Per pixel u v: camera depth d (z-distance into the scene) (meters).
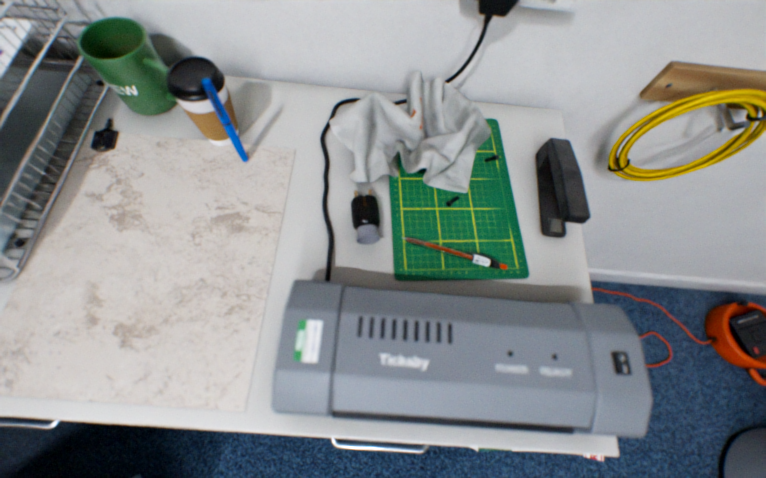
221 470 1.067
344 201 0.471
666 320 1.342
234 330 0.398
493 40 0.477
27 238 0.417
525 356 0.326
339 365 0.312
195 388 0.373
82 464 1.049
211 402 0.369
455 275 0.439
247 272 0.424
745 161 0.677
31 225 0.430
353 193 0.476
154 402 0.365
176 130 0.496
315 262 0.436
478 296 0.393
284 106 0.525
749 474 1.074
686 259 1.156
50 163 0.463
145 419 0.360
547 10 0.435
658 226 0.952
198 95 0.395
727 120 0.484
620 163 0.596
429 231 0.459
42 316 0.390
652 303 1.357
